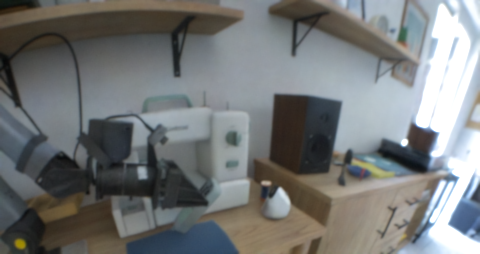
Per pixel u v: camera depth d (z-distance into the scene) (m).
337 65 0.736
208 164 0.543
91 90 0.500
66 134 0.544
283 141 0.689
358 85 0.844
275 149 0.749
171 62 0.542
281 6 0.459
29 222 0.304
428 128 0.961
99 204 0.691
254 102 0.736
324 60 0.703
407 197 0.835
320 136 0.609
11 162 0.501
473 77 1.244
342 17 0.451
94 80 0.485
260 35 0.567
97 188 0.324
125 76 0.517
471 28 0.893
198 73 0.596
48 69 0.406
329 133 0.605
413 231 1.416
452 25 0.855
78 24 0.303
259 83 0.691
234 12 0.367
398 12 0.613
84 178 0.292
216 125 0.457
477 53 1.038
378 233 0.884
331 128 0.594
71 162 0.303
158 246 0.489
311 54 0.669
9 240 0.286
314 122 0.566
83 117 0.538
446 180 1.161
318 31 0.606
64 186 0.285
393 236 1.045
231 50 0.577
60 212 0.486
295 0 0.409
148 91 0.575
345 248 0.784
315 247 0.687
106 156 0.287
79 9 0.256
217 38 0.535
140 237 0.522
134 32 0.429
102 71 0.479
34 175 0.257
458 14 0.778
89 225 0.582
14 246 0.296
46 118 0.485
